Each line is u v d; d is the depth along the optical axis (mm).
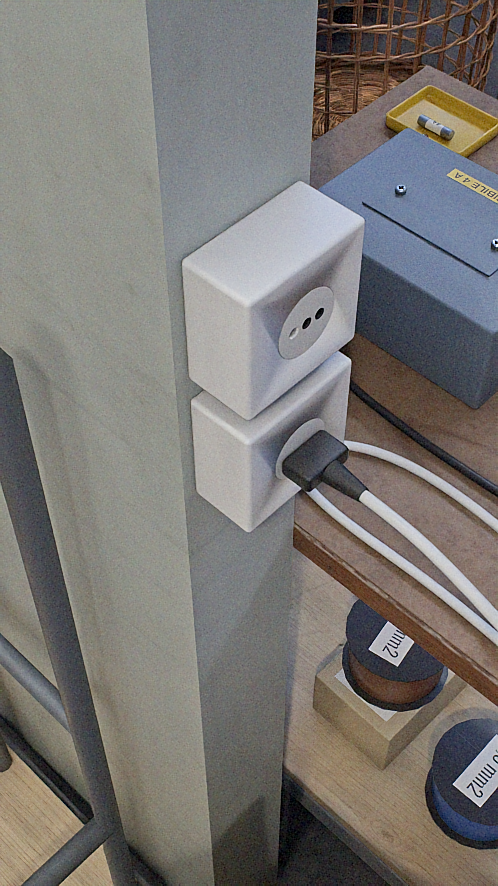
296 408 621
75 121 523
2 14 515
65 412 738
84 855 1123
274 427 613
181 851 1230
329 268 562
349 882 1406
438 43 2550
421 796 1288
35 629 1126
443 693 1305
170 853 1275
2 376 629
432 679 1249
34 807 1393
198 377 598
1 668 1352
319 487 848
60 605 815
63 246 604
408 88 1162
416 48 1946
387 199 919
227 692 918
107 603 909
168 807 1157
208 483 665
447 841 1257
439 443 874
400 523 618
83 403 708
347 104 2382
